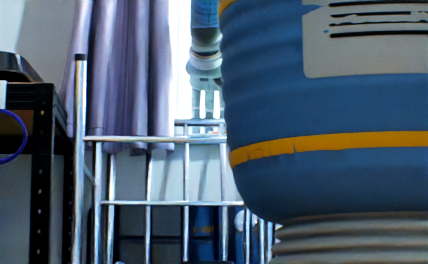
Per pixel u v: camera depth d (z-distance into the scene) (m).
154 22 2.339
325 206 1.240
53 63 2.517
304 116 1.224
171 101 2.301
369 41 1.203
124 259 2.414
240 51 1.310
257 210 1.343
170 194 2.469
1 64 1.931
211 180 2.480
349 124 1.203
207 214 2.453
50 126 1.865
